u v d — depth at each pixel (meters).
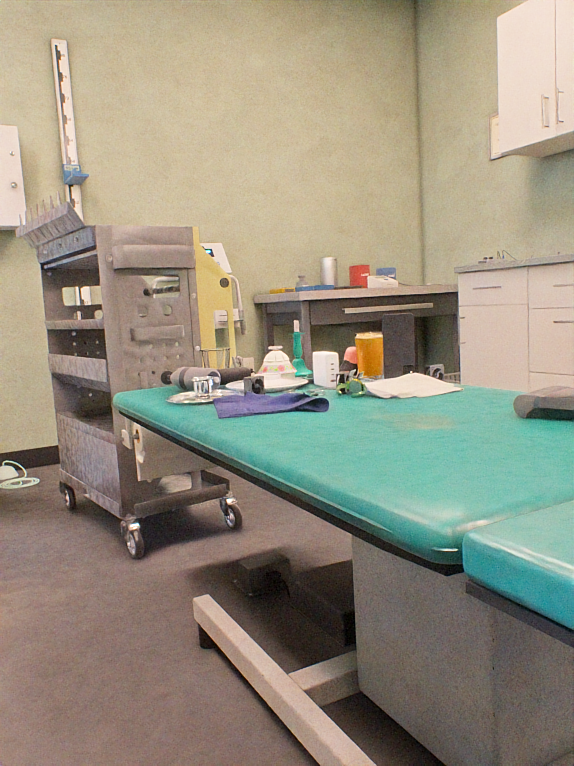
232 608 1.649
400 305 3.680
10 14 3.111
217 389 1.621
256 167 3.772
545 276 2.838
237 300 3.700
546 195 3.468
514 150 3.255
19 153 3.044
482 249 3.914
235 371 1.674
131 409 1.523
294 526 2.229
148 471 1.871
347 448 0.897
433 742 0.986
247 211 3.769
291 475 0.827
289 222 3.903
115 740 1.165
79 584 1.851
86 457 2.273
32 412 3.309
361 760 0.937
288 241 3.910
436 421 1.042
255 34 3.701
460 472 0.745
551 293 2.820
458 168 4.017
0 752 1.151
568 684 0.922
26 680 1.375
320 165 3.969
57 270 2.503
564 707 0.922
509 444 0.862
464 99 3.910
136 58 3.403
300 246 3.951
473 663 0.885
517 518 0.577
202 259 2.137
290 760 1.088
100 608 1.692
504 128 3.267
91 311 2.590
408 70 4.214
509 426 0.973
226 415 1.223
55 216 1.987
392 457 0.832
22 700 1.304
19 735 1.195
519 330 2.999
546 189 3.464
